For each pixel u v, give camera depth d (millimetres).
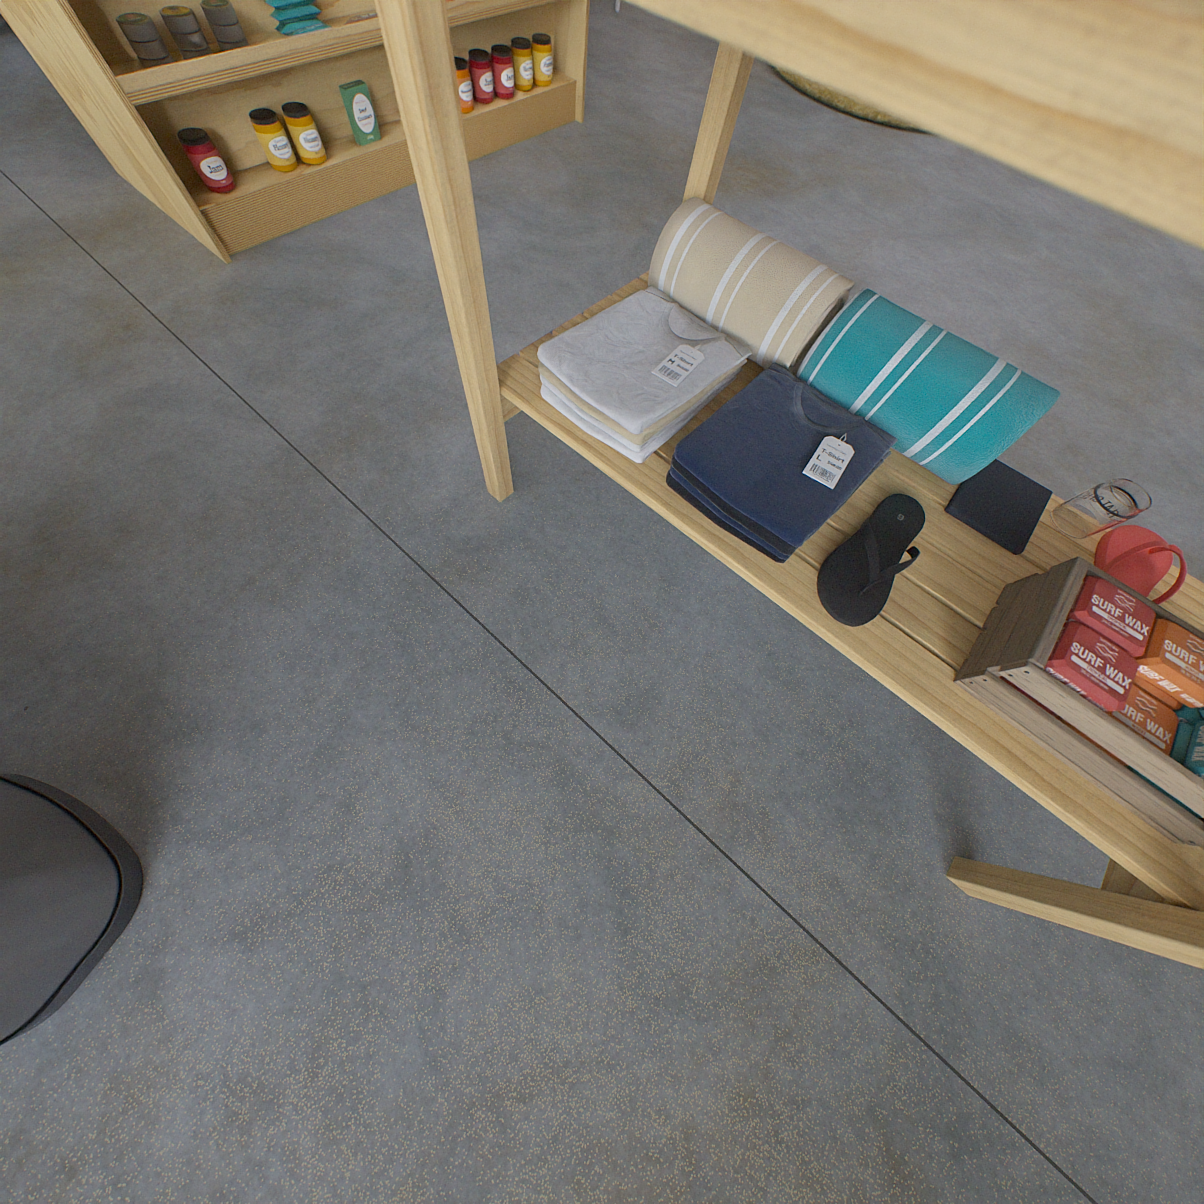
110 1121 494
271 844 612
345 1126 506
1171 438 1108
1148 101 152
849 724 744
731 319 652
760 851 655
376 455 901
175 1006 537
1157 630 455
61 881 495
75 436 865
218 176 1034
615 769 687
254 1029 534
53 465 834
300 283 1102
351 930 580
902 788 707
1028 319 1276
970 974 611
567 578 818
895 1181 521
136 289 1048
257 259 1127
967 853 675
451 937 585
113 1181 476
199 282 1075
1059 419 1106
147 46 840
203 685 692
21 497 802
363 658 728
